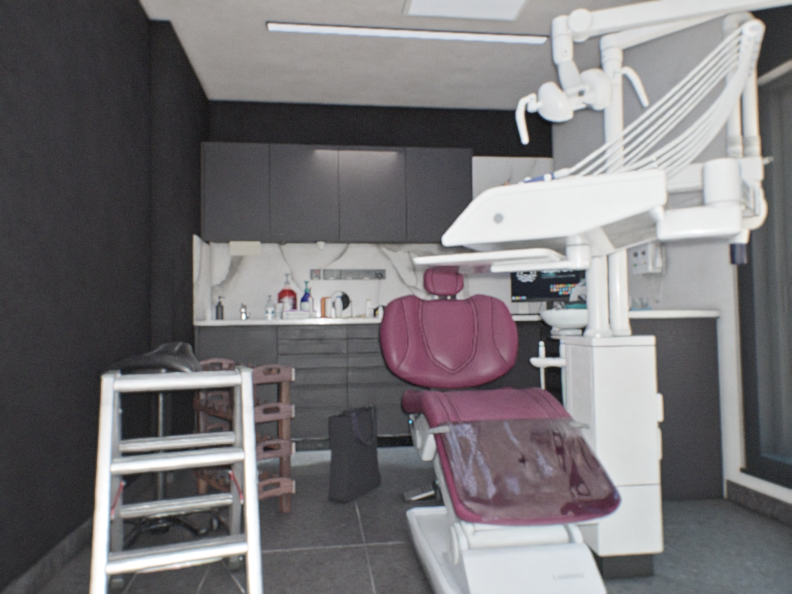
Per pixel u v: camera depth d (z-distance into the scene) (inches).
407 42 152.47
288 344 165.37
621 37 88.14
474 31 147.37
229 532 85.90
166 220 138.15
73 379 93.70
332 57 160.30
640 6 76.90
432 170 182.54
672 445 117.28
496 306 113.58
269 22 141.08
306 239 176.64
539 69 170.00
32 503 80.37
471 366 109.71
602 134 167.55
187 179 155.89
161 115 139.01
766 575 82.76
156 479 96.99
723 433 118.90
